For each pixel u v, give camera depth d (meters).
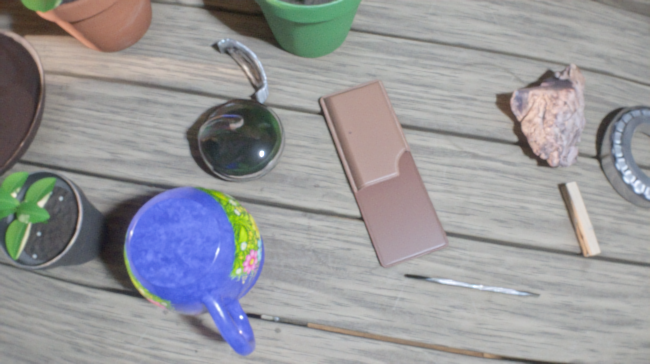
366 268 0.408
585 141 0.447
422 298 0.401
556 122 0.405
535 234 0.419
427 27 0.483
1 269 0.401
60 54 0.468
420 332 0.392
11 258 0.331
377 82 0.444
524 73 0.468
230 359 0.384
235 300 0.360
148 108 0.451
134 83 0.465
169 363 0.382
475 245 0.415
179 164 0.434
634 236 0.420
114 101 0.452
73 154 0.435
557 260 0.412
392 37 0.487
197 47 0.471
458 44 0.480
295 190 0.428
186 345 0.386
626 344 0.389
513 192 0.431
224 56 0.469
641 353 0.387
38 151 0.436
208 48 0.471
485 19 0.487
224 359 0.384
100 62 0.465
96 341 0.385
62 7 0.362
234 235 0.303
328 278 0.404
